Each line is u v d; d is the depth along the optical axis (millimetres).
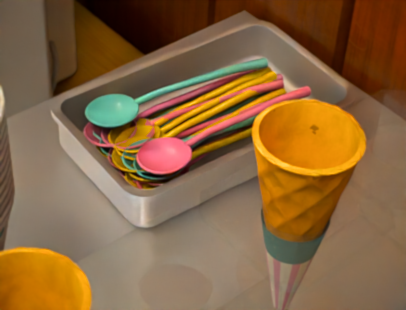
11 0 628
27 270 357
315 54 713
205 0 797
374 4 644
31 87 685
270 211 427
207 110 616
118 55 859
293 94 621
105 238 562
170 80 651
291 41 658
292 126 431
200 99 623
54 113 590
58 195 586
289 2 711
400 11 628
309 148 437
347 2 668
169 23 854
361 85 688
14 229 563
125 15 907
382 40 653
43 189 589
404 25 631
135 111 601
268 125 422
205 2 798
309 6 696
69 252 553
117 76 620
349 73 693
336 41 690
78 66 844
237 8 764
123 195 557
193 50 648
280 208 417
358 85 691
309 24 704
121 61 852
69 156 612
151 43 892
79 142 571
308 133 433
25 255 353
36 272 357
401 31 635
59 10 773
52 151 614
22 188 589
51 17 772
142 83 636
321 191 402
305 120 430
